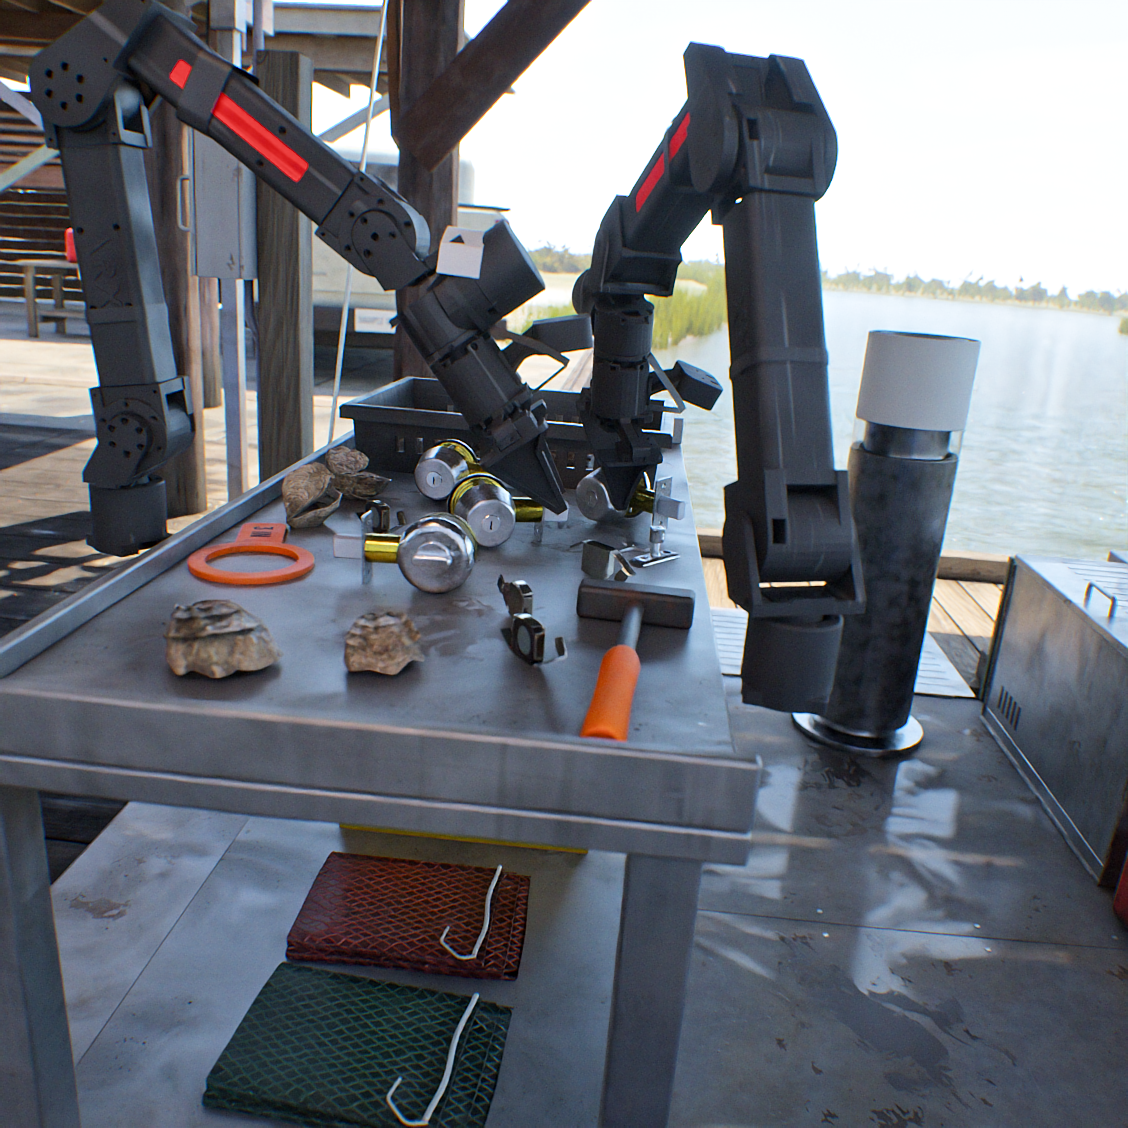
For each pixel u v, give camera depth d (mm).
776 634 625
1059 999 1573
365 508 964
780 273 641
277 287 2043
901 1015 1520
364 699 612
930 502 2186
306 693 615
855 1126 1311
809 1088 1371
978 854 1968
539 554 929
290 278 2036
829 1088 1373
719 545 3797
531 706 619
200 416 3799
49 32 5413
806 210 652
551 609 789
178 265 3553
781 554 618
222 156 1910
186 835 1074
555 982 865
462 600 794
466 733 495
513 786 500
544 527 1020
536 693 638
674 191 776
